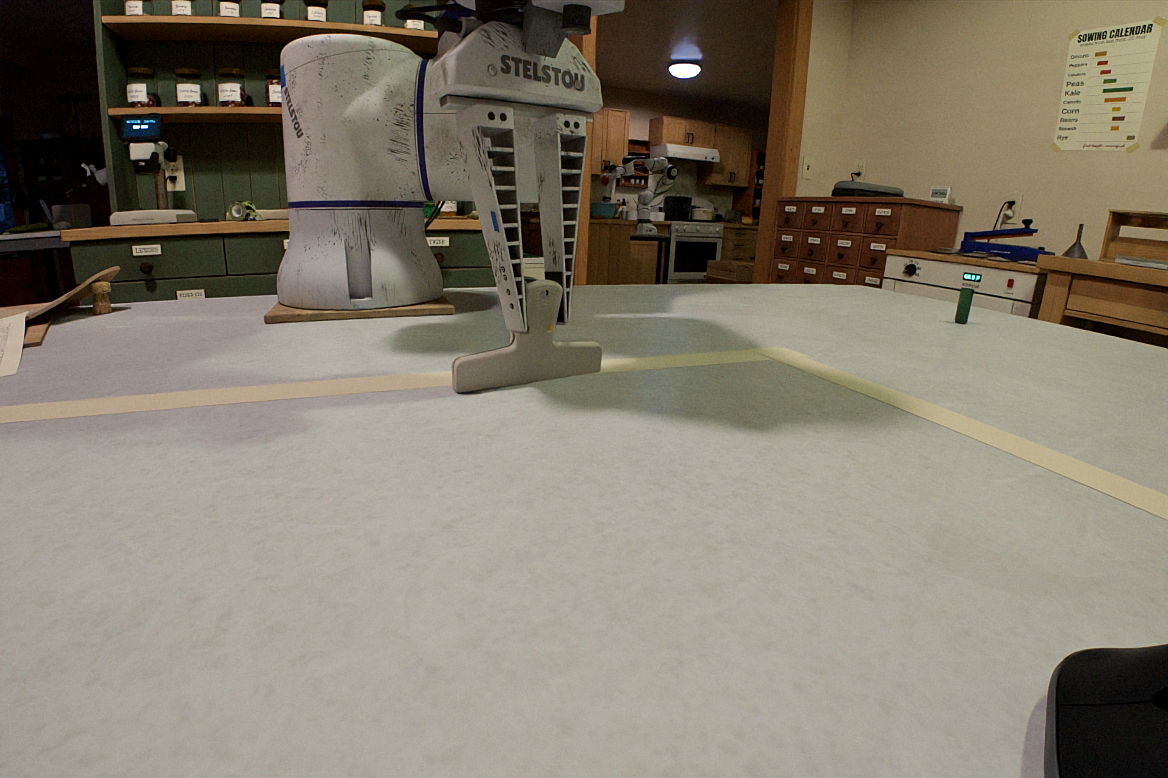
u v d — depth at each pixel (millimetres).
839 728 111
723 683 124
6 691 103
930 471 238
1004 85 1803
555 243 334
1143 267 1099
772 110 2489
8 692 102
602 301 705
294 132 515
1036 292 1429
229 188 1623
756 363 421
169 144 1514
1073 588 153
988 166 1917
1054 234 1723
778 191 2523
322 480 216
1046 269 1413
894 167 2315
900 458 252
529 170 554
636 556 175
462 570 165
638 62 4856
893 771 99
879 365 429
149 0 1311
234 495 200
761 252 2682
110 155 1320
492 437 266
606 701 119
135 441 242
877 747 105
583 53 1958
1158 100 1358
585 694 121
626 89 5952
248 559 163
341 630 137
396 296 563
